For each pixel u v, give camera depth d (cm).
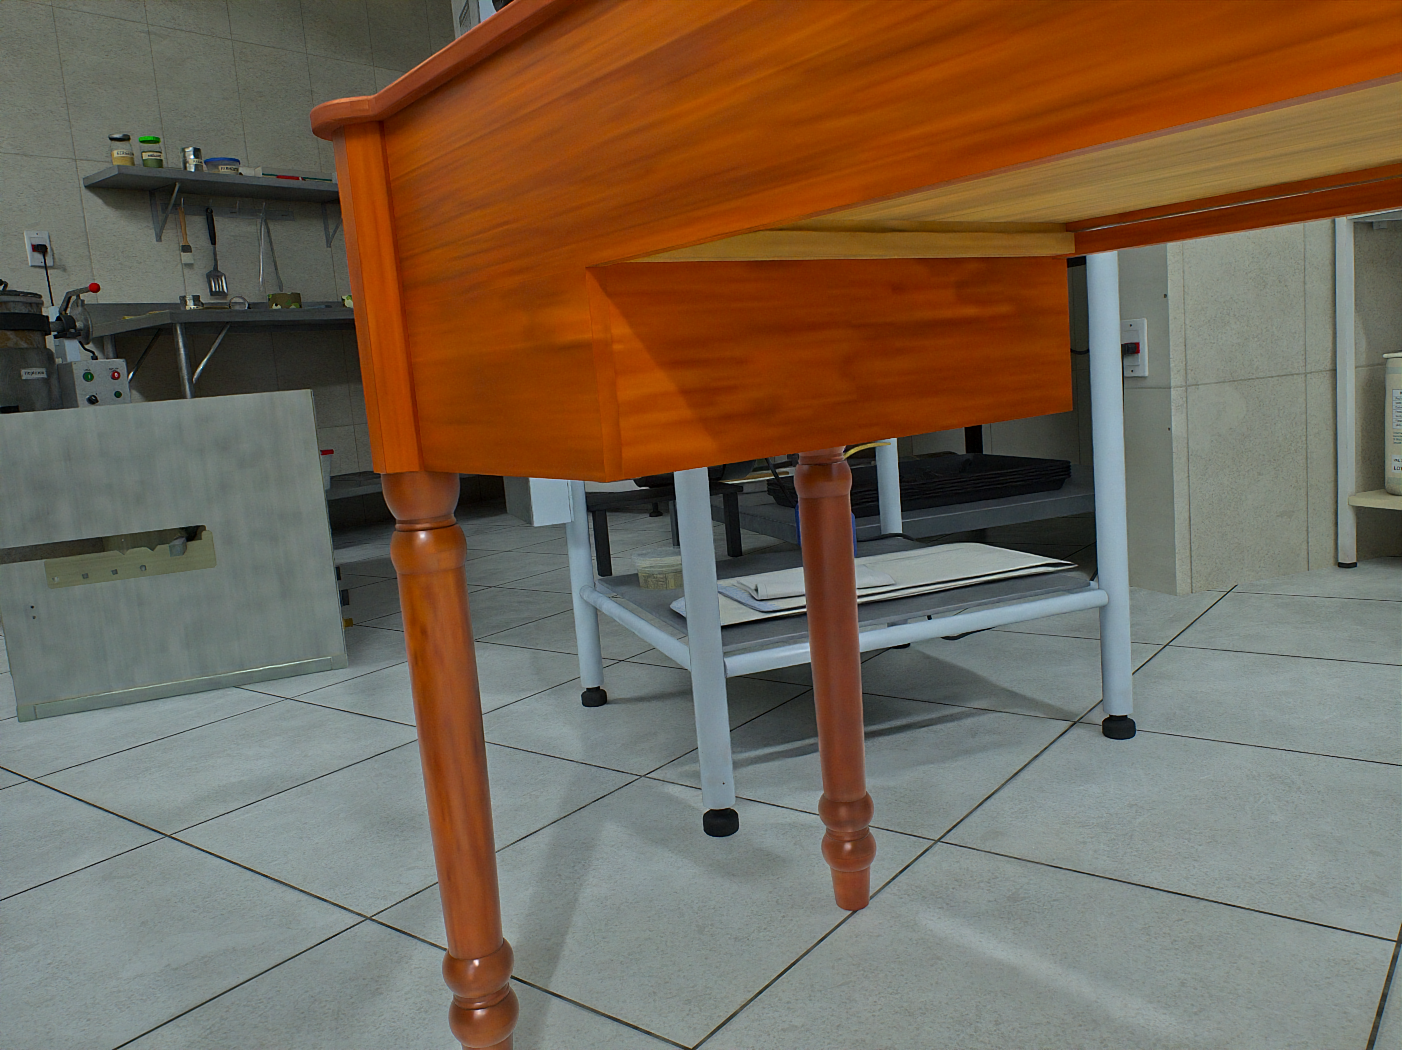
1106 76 33.5
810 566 107.1
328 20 464.8
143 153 391.0
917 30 38.9
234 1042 98.0
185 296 407.5
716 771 130.9
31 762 183.8
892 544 194.4
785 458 467.8
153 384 410.0
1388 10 27.3
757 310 65.7
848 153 42.3
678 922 112.5
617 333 59.9
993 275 78.6
